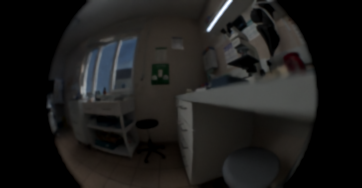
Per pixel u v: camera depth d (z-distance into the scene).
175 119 1.366
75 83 0.889
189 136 0.491
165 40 1.334
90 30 0.706
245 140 0.505
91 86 1.108
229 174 0.195
